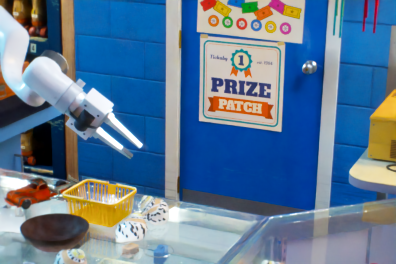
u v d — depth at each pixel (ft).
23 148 16.634
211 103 14.676
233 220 8.038
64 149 16.150
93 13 15.076
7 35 6.981
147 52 14.878
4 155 11.225
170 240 8.417
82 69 15.485
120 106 15.393
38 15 15.665
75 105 6.570
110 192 8.031
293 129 14.232
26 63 11.026
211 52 14.414
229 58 14.316
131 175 15.713
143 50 14.897
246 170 14.782
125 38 14.969
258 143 14.551
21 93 6.804
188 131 15.007
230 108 14.567
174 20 14.448
